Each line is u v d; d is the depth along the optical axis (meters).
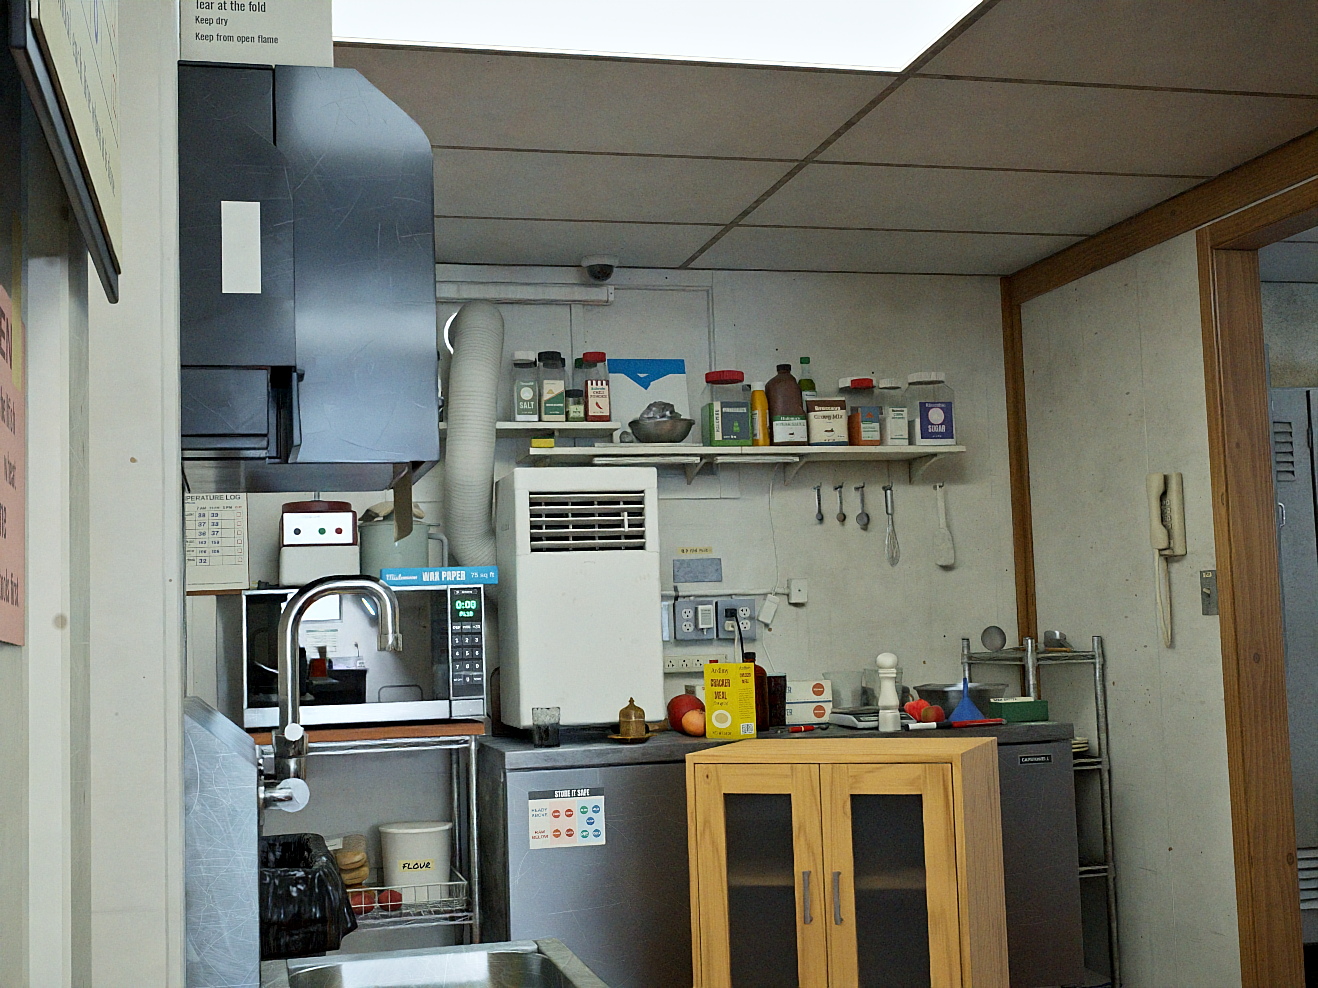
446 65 3.131
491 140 3.615
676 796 4.073
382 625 1.525
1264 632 4.102
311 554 4.241
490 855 4.220
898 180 4.060
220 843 1.282
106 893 1.191
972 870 3.406
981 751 3.586
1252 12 2.989
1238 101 3.519
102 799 1.196
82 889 0.464
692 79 3.257
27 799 0.431
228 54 1.480
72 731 0.442
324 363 1.464
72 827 0.439
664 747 4.070
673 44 3.079
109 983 1.186
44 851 0.430
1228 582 4.101
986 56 3.186
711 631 4.856
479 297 4.771
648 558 4.279
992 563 5.147
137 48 1.249
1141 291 4.502
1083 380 4.817
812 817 3.464
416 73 3.168
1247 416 4.144
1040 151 3.832
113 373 1.224
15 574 0.412
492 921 4.200
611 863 4.019
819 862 3.452
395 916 4.607
